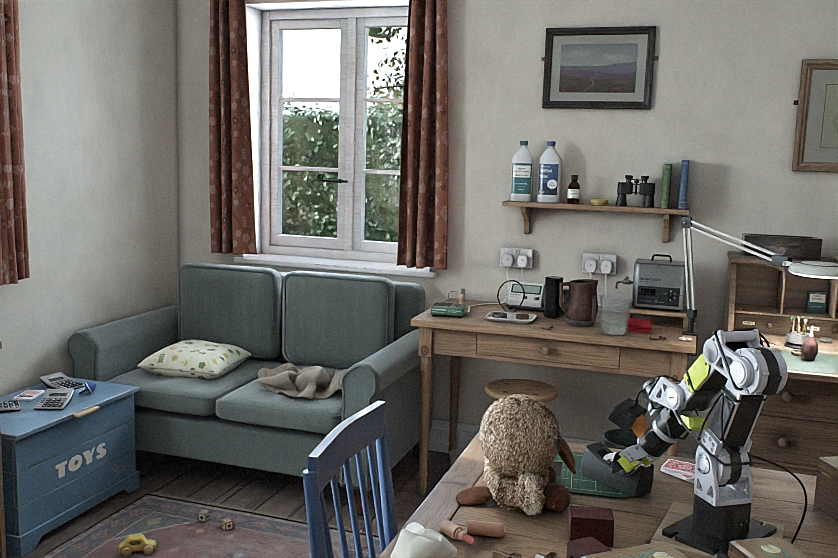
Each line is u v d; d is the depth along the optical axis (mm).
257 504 3373
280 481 3613
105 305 3852
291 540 3055
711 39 3416
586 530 1466
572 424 3819
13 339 3337
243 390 3456
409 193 3813
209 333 3974
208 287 3953
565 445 1625
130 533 3074
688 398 1530
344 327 3737
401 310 3795
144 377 3595
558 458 1882
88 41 3615
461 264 3890
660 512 1618
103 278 3824
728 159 3456
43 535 3052
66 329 3620
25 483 2898
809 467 3059
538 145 3701
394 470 3776
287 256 4337
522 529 1528
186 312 4002
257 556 2928
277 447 3330
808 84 3309
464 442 3981
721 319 3548
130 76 3897
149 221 4117
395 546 1386
